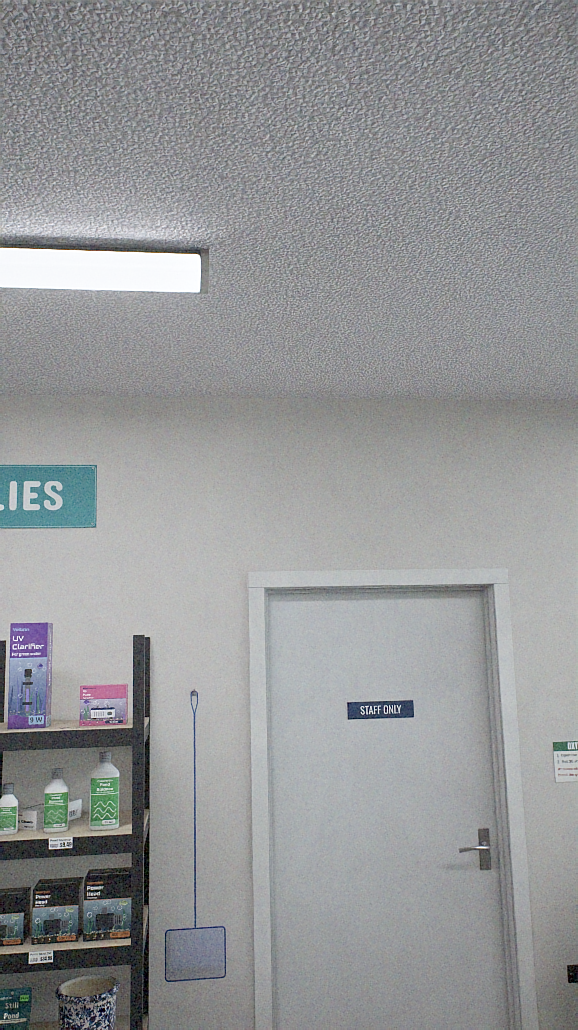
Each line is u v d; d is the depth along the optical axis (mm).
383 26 1390
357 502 3379
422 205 1950
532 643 3372
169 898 3075
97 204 1912
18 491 3229
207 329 2665
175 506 3295
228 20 1369
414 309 2548
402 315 2592
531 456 3492
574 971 3192
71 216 1962
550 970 3188
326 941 3188
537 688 3346
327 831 3248
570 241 2146
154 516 3280
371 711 3333
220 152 1725
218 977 2985
